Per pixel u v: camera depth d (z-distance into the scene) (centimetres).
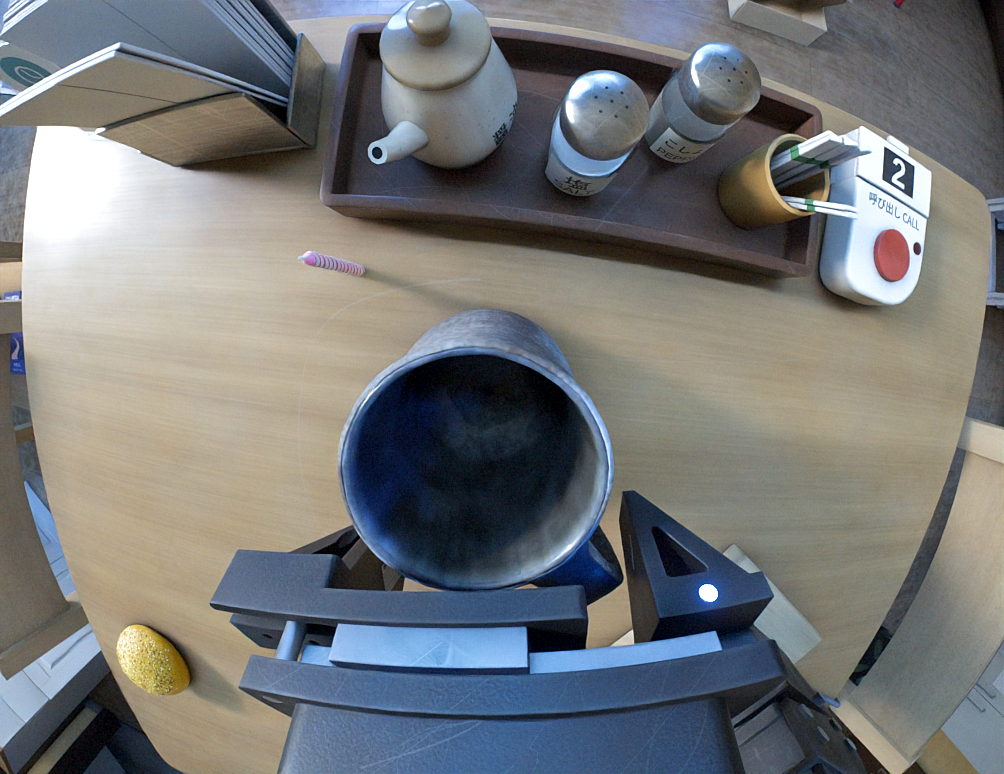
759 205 15.2
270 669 6.0
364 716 5.6
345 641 6.8
